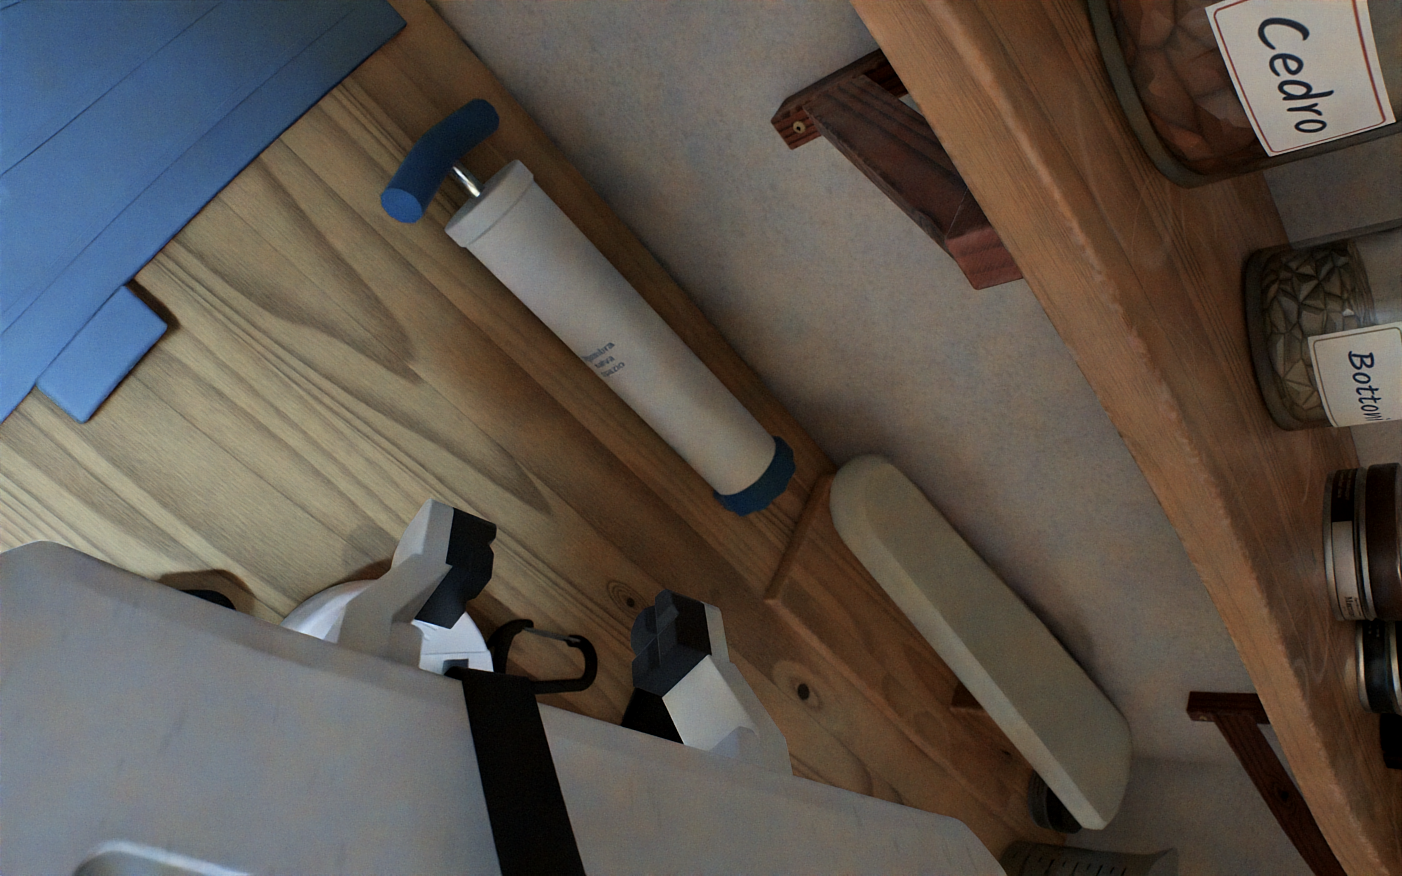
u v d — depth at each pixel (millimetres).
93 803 87
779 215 514
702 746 186
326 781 108
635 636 199
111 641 101
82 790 87
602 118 515
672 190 537
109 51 366
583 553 521
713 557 592
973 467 626
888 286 521
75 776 87
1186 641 681
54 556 104
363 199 455
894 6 179
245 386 405
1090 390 516
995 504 650
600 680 519
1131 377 231
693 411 527
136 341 361
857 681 659
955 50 181
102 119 363
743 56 439
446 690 130
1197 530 267
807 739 633
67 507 345
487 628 474
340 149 449
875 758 683
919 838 171
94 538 352
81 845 83
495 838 110
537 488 505
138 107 375
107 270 362
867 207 481
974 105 189
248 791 100
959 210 244
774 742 177
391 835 108
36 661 93
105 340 352
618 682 528
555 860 112
